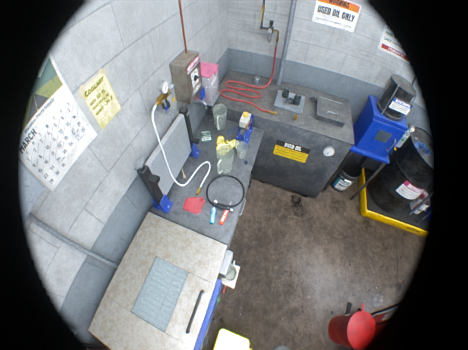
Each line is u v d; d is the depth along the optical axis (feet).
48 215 2.160
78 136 2.379
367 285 6.107
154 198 4.232
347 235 7.148
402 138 5.224
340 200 7.986
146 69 3.319
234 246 7.017
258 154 7.180
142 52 3.093
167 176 4.392
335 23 5.087
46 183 2.056
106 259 3.384
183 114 4.394
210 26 5.190
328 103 6.033
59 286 2.455
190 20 4.163
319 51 5.888
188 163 5.371
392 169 6.299
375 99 5.576
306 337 5.394
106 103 2.694
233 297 6.107
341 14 4.830
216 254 3.783
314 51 5.953
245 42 6.609
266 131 6.225
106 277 3.607
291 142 6.168
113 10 2.273
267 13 5.645
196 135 5.965
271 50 6.486
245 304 5.988
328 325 5.535
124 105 3.064
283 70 6.857
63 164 2.252
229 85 6.847
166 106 3.440
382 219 7.220
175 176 4.802
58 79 1.880
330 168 6.325
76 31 1.877
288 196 8.123
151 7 2.928
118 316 3.137
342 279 6.288
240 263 6.695
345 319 4.781
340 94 6.636
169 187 4.639
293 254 6.833
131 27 2.690
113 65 2.612
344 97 6.651
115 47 2.540
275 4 5.365
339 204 7.885
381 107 5.187
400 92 4.447
